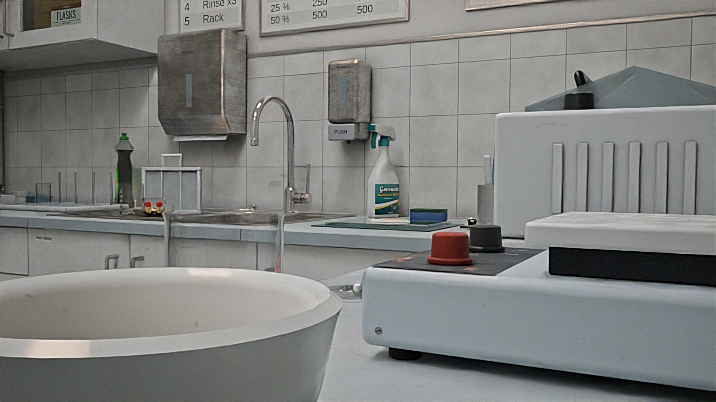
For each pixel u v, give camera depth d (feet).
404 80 6.411
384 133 6.123
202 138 7.247
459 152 6.180
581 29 5.647
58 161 8.702
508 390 1.182
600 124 1.922
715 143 1.788
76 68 8.534
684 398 1.144
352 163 6.700
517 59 5.905
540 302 1.207
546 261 1.483
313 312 0.641
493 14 6.021
